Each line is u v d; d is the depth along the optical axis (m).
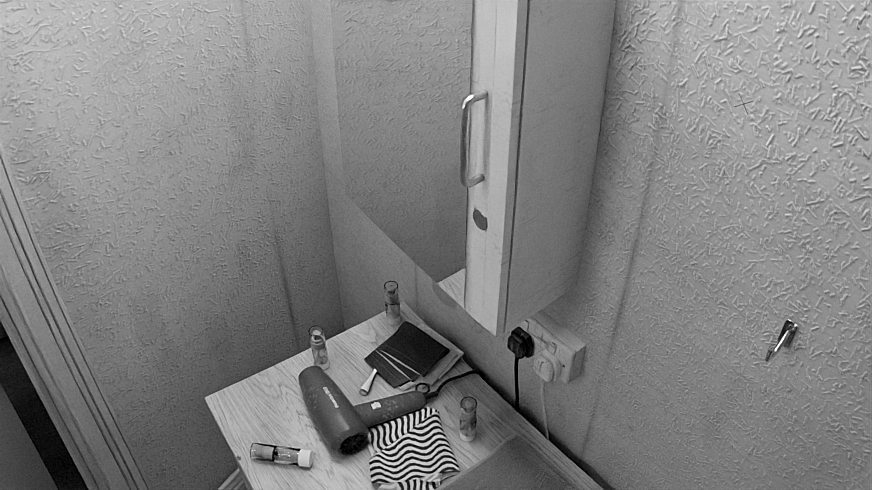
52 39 0.920
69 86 0.962
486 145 0.779
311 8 1.518
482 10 0.726
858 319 0.599
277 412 1.116
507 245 0.810
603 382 0.972
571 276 0.954
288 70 1.492
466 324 1.288
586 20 0.764
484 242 0.834
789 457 0.698
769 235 0.679
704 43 0.704
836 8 0.571
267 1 1.383
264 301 1.545
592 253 0.928
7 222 0.859
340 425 1.028
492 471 1.004
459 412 1.149
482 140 0.784
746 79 0.670
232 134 1.354
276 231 1.550
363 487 0.981
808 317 0.651
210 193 1.317
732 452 0.775
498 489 0.972
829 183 0.609
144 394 1.190
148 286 1.178
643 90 0.789
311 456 1.017
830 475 0.654
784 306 0.676
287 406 1.133
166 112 1.172
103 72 1.024
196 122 1.250
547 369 0.986
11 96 0.863
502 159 0.760
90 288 1.043
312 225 1.691
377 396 1.176
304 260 1.683
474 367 1.311
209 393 1.386
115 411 1.119
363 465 1.024
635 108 0.806
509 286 0.846
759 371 0.718
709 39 0.698
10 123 0.867
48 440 1.677
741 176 0.697
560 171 0.831
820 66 0.597
